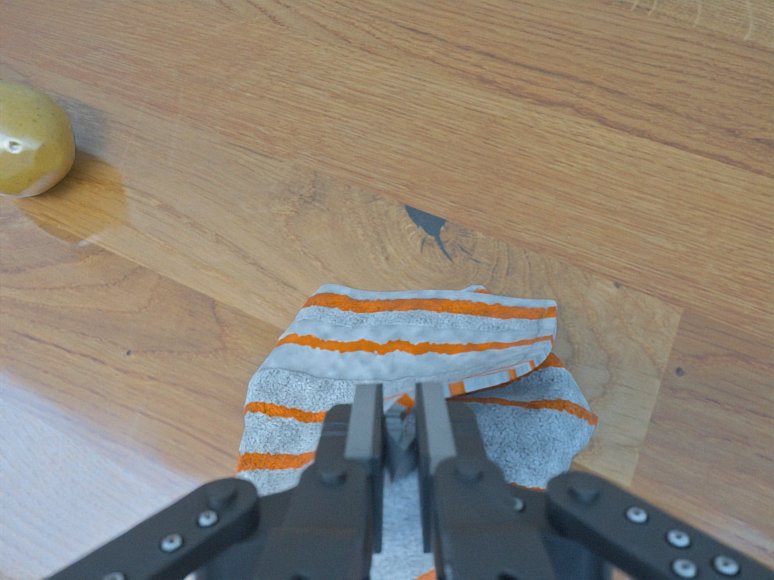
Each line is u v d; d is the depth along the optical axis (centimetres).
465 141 42.2
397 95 44.4
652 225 38.4
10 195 39.4
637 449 32.9
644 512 8.5
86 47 49.0
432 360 32.7
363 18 47.9
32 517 34.0
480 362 30.6
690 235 37.9
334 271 38.9
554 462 28.5
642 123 41.7
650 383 34.3
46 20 50.7
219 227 40.9
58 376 37.4
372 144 42.8
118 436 35.5
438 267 38.4
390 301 36.5
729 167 39.7
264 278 39.1
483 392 32.7
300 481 9.6
